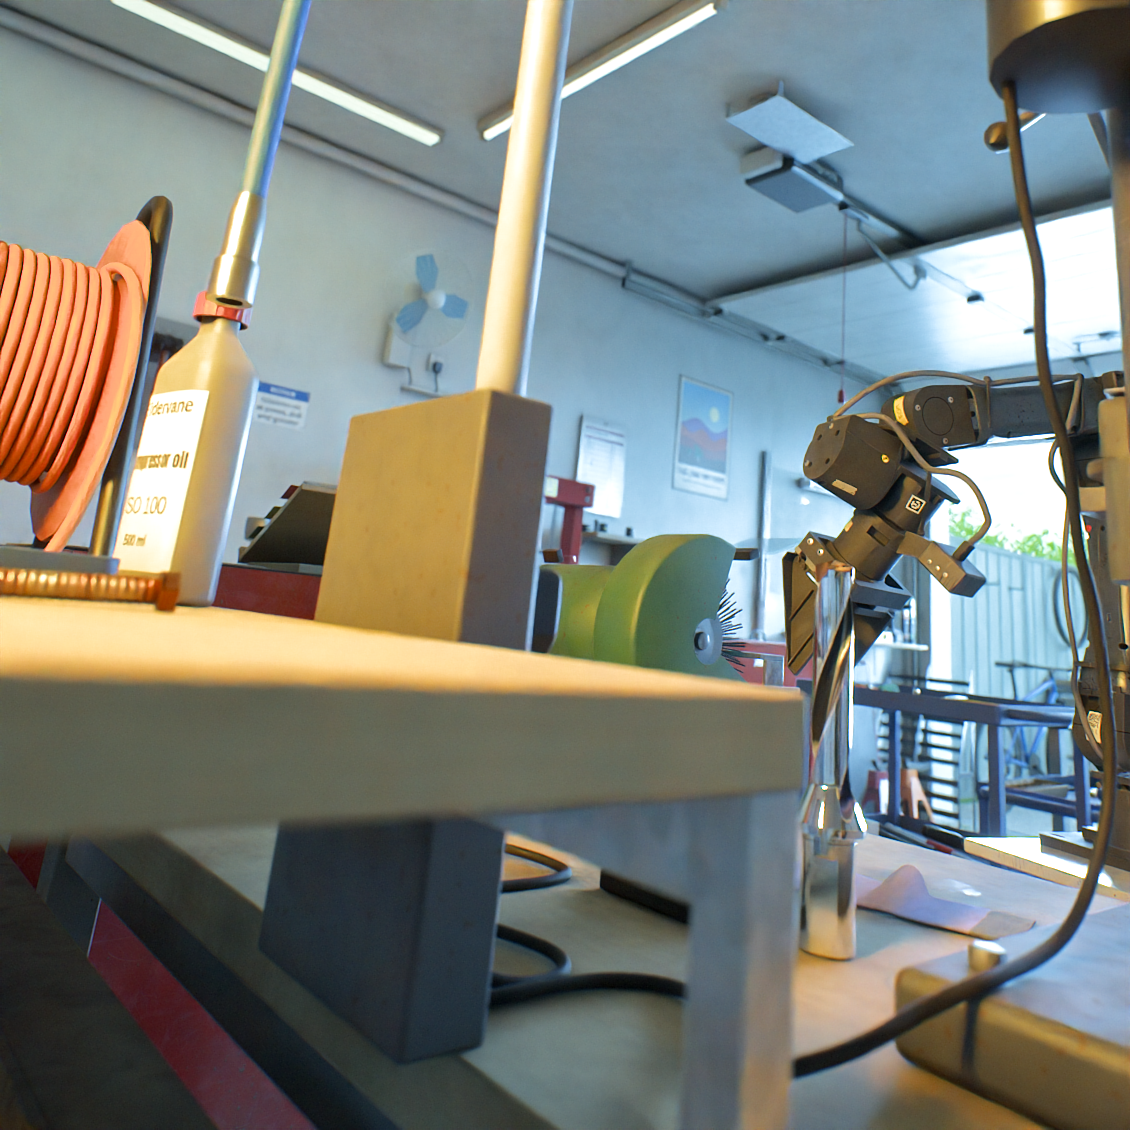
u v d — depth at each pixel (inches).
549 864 25.24
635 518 183.80
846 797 21.67
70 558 18.05
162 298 130.98
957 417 35.07
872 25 109.49
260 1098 39.97
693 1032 9.39
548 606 17.79
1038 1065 13.97
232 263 20.25
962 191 146.57
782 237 169.72
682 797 8.92
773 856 9.64
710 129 135.57
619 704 8.56
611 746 8.42
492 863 15.25
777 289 183.22
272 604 43.58
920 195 149.15
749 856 9.44
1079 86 17.96
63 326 28.57
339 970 15.44
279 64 21.88
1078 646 308.99
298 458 140.39
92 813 5.70
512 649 16.14
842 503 230.23
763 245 173.99
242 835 25.81
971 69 115.91
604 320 186.62
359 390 148.78
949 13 106.17
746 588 202.08
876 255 173.58
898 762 98.73
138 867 25.52
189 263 134.21
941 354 212.49
